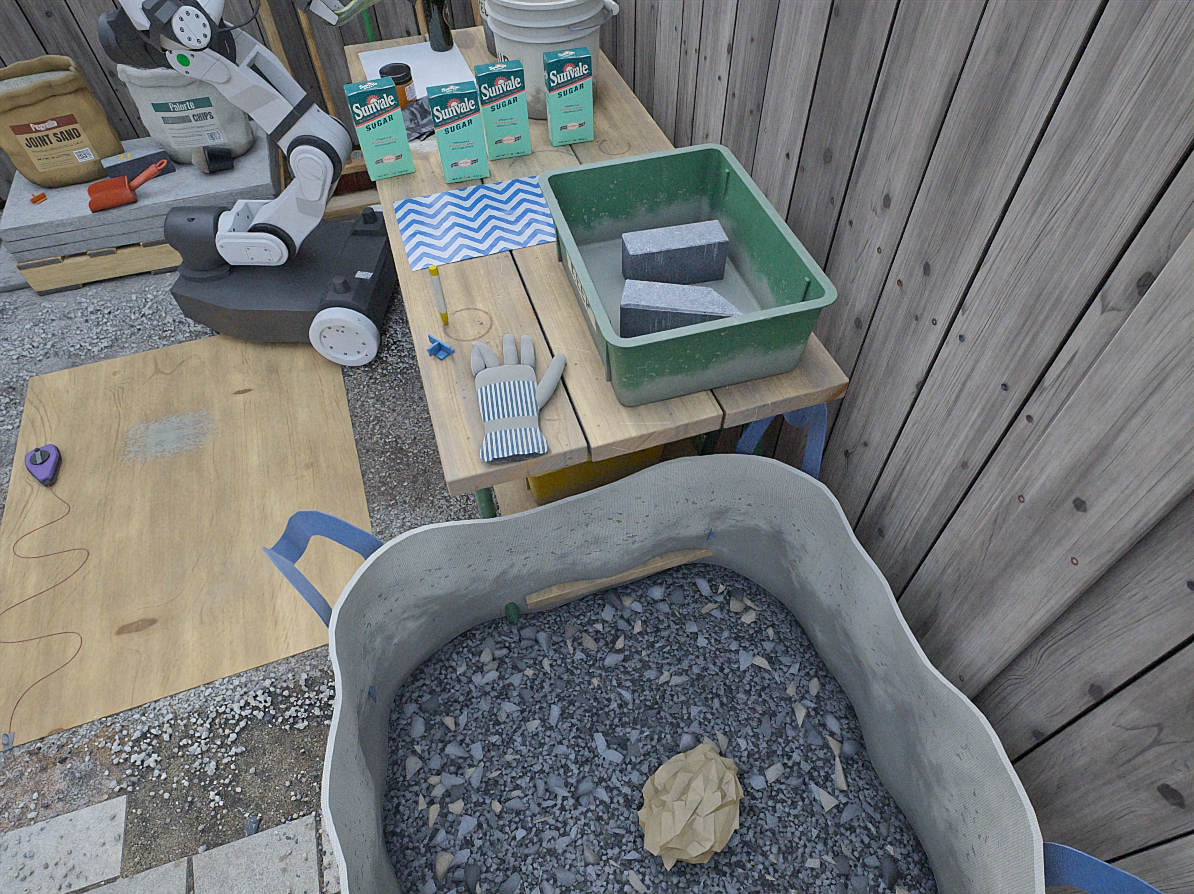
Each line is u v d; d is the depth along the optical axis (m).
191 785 1.512
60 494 1.974
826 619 1.306
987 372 0.912
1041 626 0.910
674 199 1.298
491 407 1.051
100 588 1.792
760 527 1.395
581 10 1.460
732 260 1.268
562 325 1.191
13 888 1.400
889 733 1.221
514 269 1.286
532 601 1.426
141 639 1.705
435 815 1.245
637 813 1.241
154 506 1.944
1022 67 0.757
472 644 1.440
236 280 2.273
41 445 2.084
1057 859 0.854
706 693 1.367
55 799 1.496
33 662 1.675
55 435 2.107
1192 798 0.783
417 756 1.307
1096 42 0.677
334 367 2.266
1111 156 0.690
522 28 1.466
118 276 2.583
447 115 1.361
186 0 1.574
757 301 1.203
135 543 1.872
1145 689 0.804
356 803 0.985
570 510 1.229
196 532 1.890
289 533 1.149
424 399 2.177
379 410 2.154
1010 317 0.855
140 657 1.678
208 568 1.822
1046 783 1.002
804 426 1.294
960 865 1.043
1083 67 0.695
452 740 1.322
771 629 1.443
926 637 1.162
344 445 2.066
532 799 1.256
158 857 1.430
